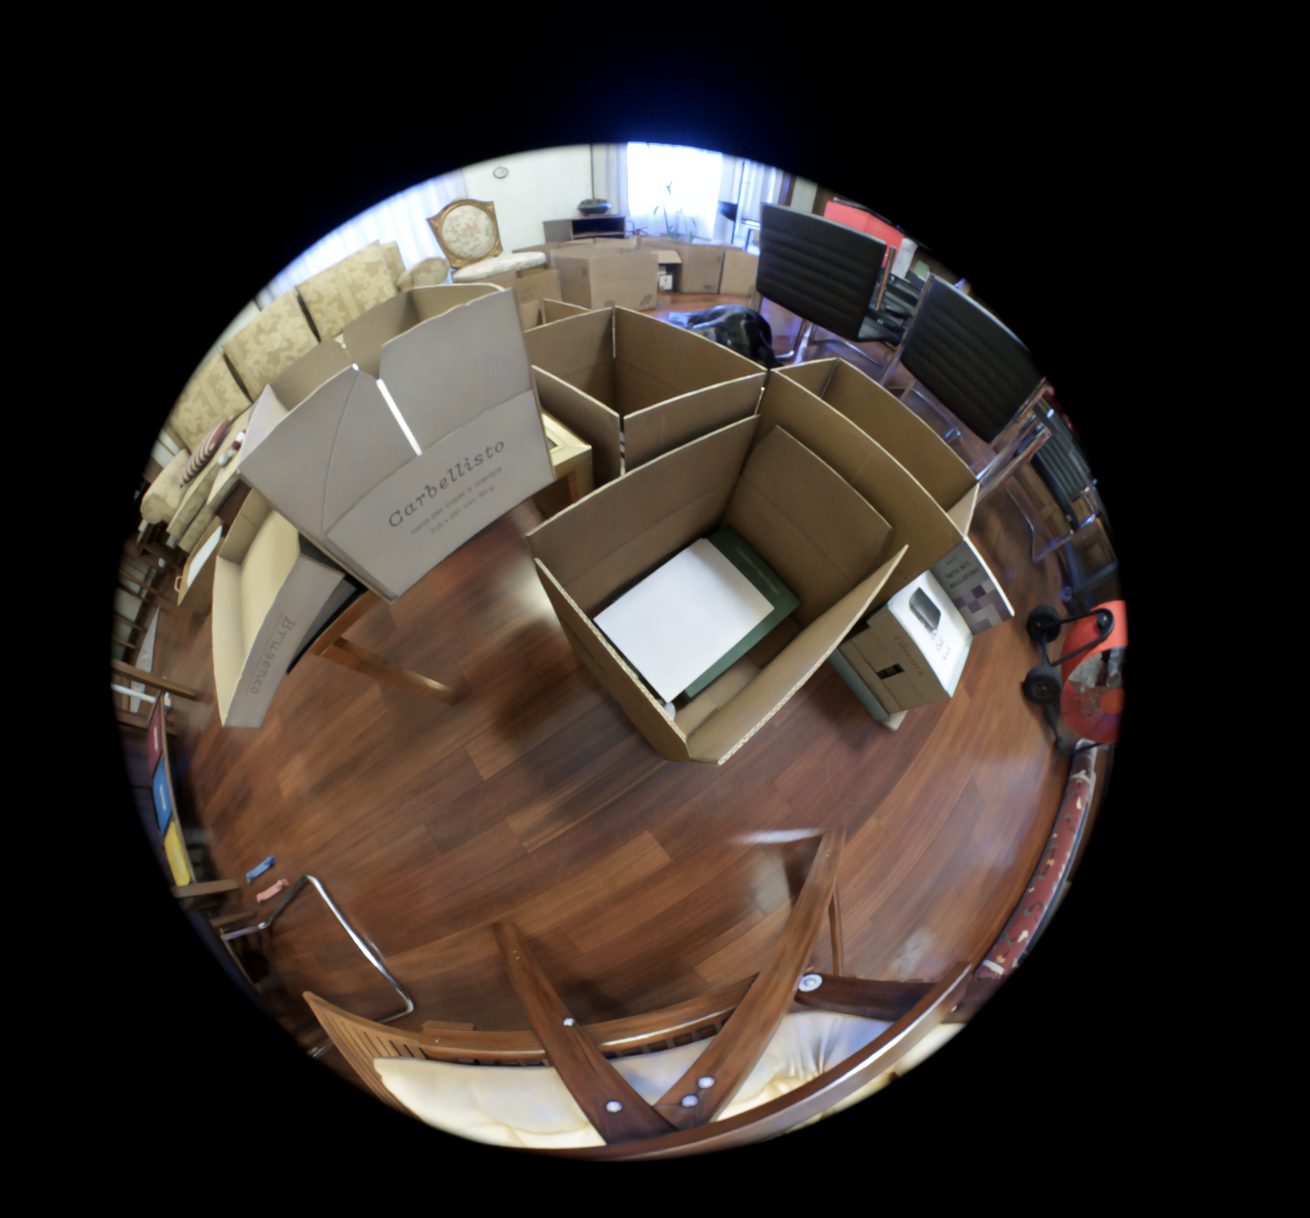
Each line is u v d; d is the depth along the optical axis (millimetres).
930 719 678
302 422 113
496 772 669
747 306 1463
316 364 198
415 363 143
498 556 812
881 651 561
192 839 491
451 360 159
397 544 258
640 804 651
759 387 392
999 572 830
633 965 540
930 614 454
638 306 1288
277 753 658
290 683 721
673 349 459
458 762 673
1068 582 869
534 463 303
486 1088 123
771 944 541
